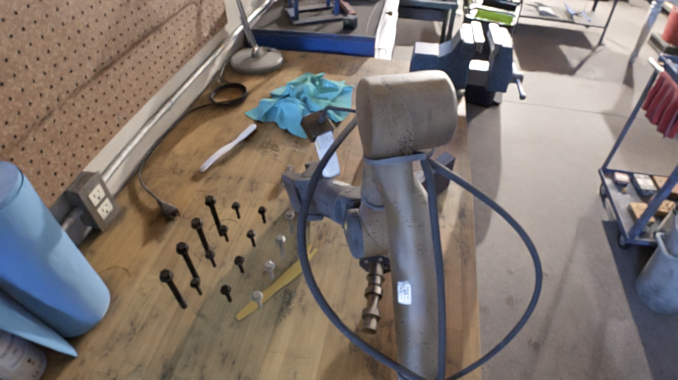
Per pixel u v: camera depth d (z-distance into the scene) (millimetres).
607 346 1434
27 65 541
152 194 796
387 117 297
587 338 1465
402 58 3211
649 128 2530
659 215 1764
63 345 536
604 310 1552
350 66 1222
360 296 641
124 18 742
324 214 638
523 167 2225
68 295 527
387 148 309
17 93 531
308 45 1330
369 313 544
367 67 1217
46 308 510
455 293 644
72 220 674
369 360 562
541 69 3116
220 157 899
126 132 829
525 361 1410
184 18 948
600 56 3343
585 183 2126
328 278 667
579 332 1486
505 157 2290
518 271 1710
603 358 1400
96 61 684
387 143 307
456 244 719
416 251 332
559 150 2342
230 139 949
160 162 886
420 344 349
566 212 1967
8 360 467
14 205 424
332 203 603
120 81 757
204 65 1094
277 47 1356
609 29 3841
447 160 772
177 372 543
